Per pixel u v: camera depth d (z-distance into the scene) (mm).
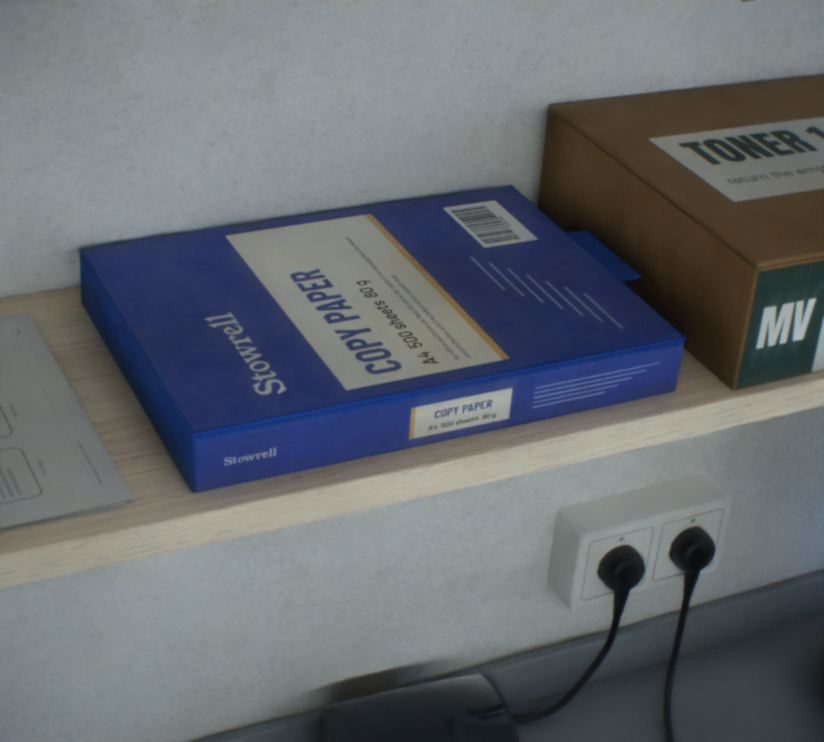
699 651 1519
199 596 1236
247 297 973
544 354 941
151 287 976
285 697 1333
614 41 1139
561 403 952
